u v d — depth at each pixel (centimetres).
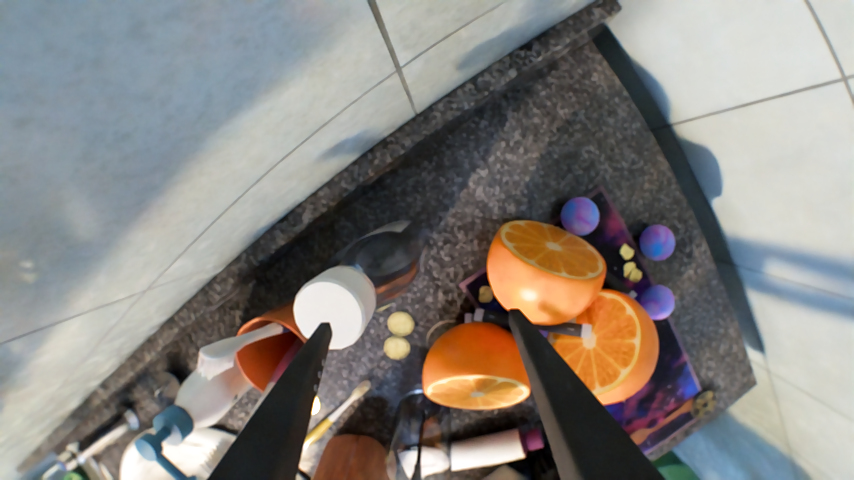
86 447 31.1
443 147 32.0
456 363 26.1
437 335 34.6
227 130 10.2
